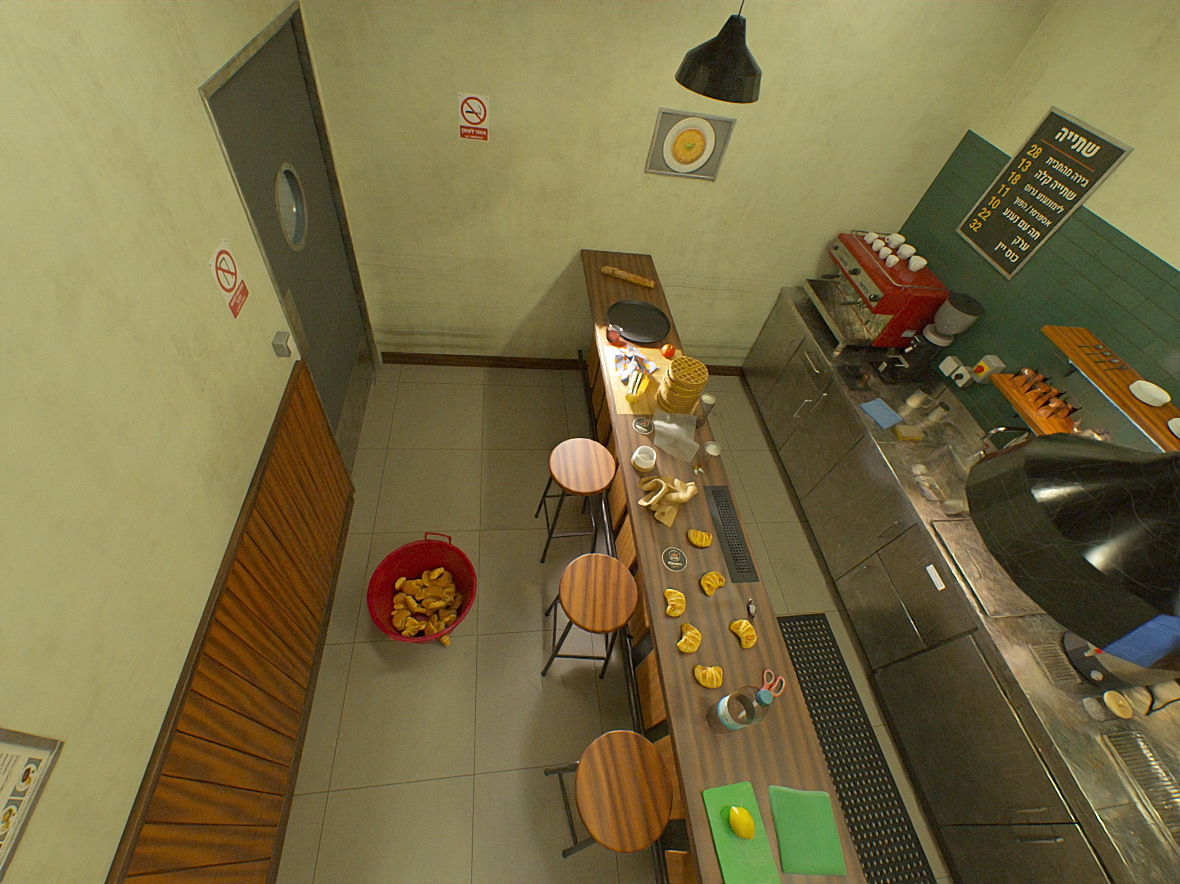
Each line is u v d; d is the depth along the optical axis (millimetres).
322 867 1910
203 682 1383
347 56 2209
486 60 2279
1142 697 1933
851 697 2627
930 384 2978
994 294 2617
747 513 3294
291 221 3397
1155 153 1978
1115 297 2104
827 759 2419
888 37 2381
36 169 866
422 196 2731
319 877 1891
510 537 2915
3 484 815
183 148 1280
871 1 2262
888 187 2994
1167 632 499
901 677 2444
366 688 2314
